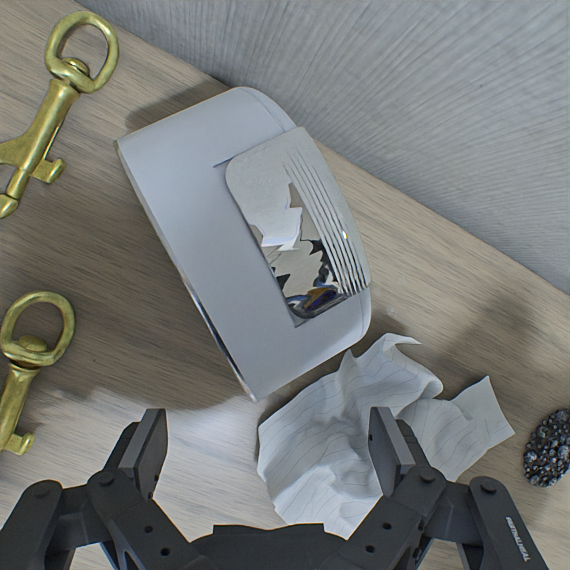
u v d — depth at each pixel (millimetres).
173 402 202
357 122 196
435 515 128
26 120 177
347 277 113
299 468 198
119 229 190
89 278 189
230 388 208
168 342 199
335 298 114
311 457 200
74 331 189
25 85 176
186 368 202
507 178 180
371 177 217
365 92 169
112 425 196
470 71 129
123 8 188
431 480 129
